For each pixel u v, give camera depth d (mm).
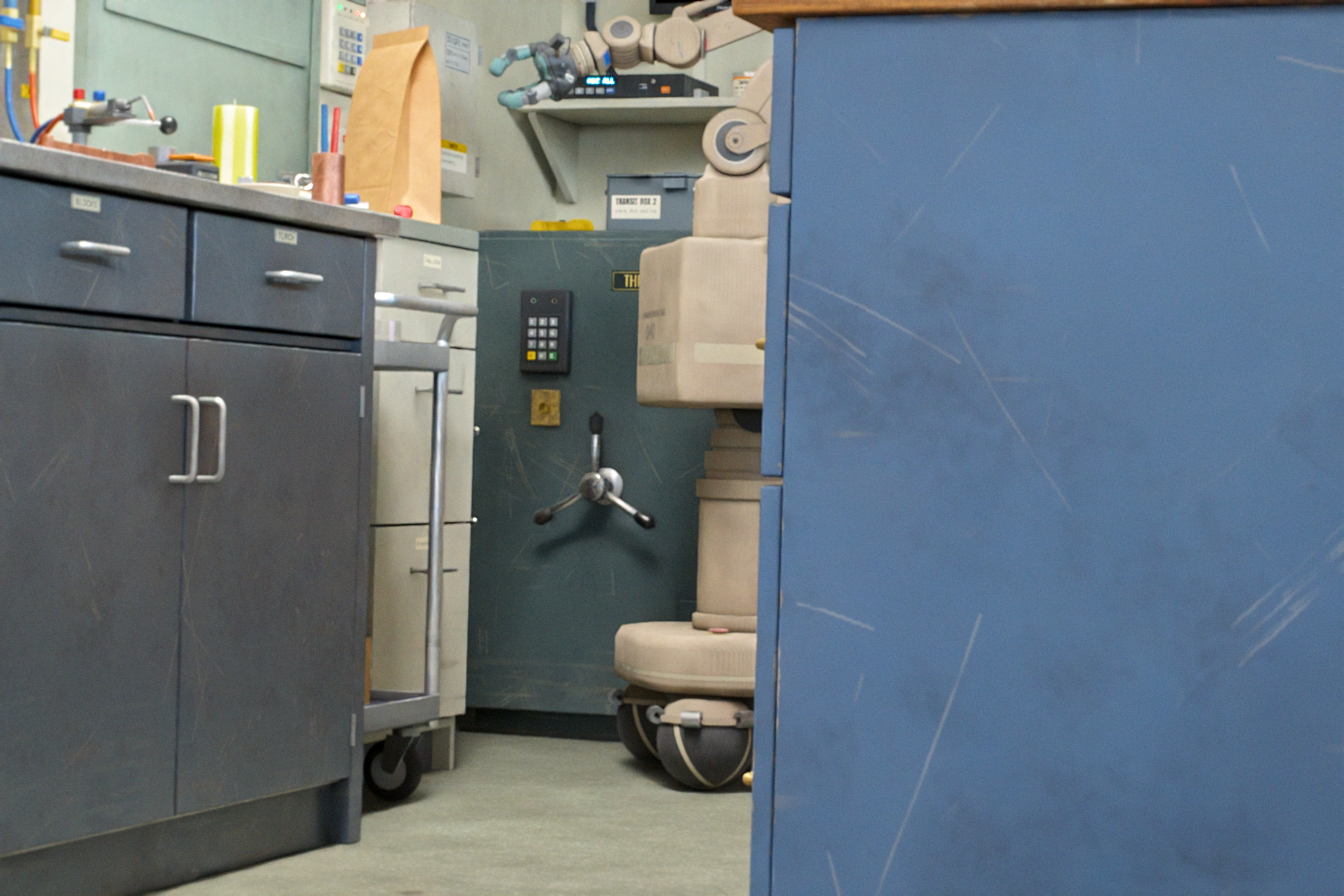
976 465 2022
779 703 2069
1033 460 2008
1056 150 2004
